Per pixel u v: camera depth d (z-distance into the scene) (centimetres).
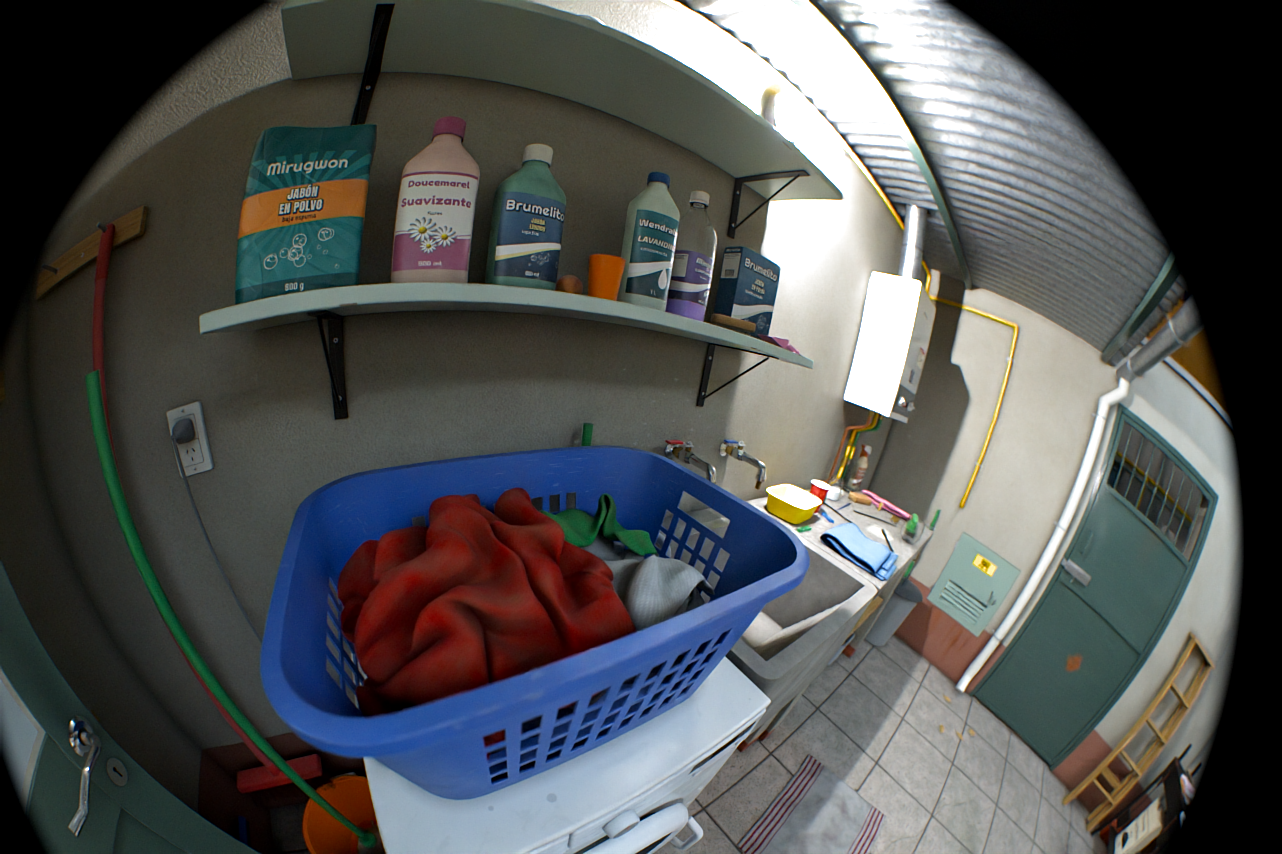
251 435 41.3
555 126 38.3
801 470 139.7
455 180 29.4
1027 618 121.1
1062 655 98.9
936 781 109.9
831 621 72.7
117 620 30.8
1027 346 93.7
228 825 48.8
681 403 87.9
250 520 46.9
